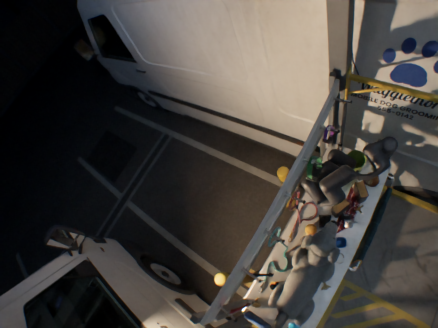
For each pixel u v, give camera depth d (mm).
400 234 1880
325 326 1791
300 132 2274
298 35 1354
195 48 2056
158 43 2322
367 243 1358
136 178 4071
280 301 1085
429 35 907
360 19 1047
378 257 1874
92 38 3122
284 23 1341
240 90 2213
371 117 1513
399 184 1987
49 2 8545
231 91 2344
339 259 1345
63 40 9429
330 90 1165
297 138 2422
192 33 1906
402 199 1994
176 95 3287
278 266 1463
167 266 3021
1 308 1003
